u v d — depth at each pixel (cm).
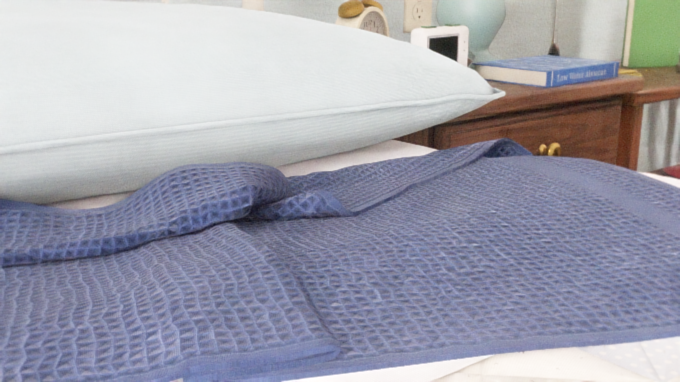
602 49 196.0
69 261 50.7
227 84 64.5
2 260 48.9
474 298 42.9
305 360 35.4
